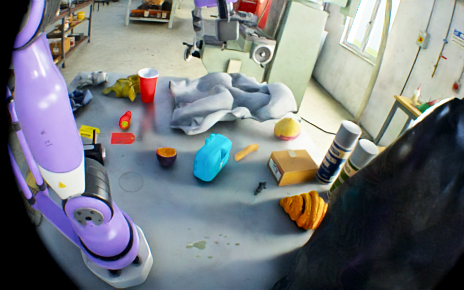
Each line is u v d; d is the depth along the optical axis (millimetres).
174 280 322
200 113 745
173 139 672
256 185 609
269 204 562
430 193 173
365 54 2999
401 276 155
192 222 456
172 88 795
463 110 163
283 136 790
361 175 268
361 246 222
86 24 3877
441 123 177
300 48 2089
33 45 102
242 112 745
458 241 123
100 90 761
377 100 2718
